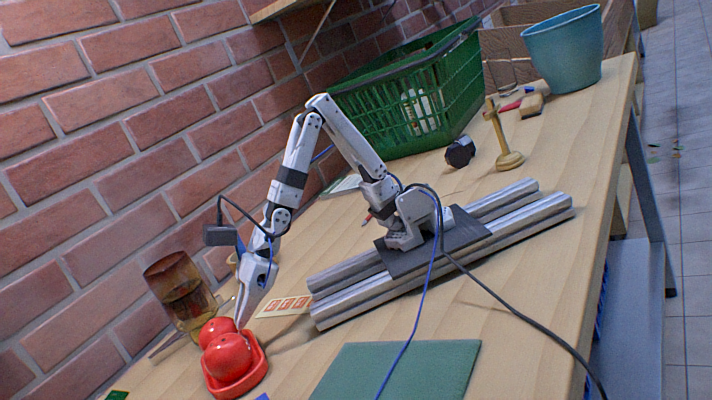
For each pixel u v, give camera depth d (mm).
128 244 905
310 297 815
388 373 551
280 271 973
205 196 1054
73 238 835
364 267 792
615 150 854
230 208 1103
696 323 1436
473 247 697
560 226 700
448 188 1004
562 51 1187
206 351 660
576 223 690
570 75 1217
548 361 486
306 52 1329
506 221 704
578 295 555
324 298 720
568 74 1217
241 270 687
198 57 1096
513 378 485
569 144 952
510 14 2737
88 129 883
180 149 1025
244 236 1120
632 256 1488
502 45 2260
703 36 3829
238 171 1136
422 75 1175
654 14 4699
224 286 1025
